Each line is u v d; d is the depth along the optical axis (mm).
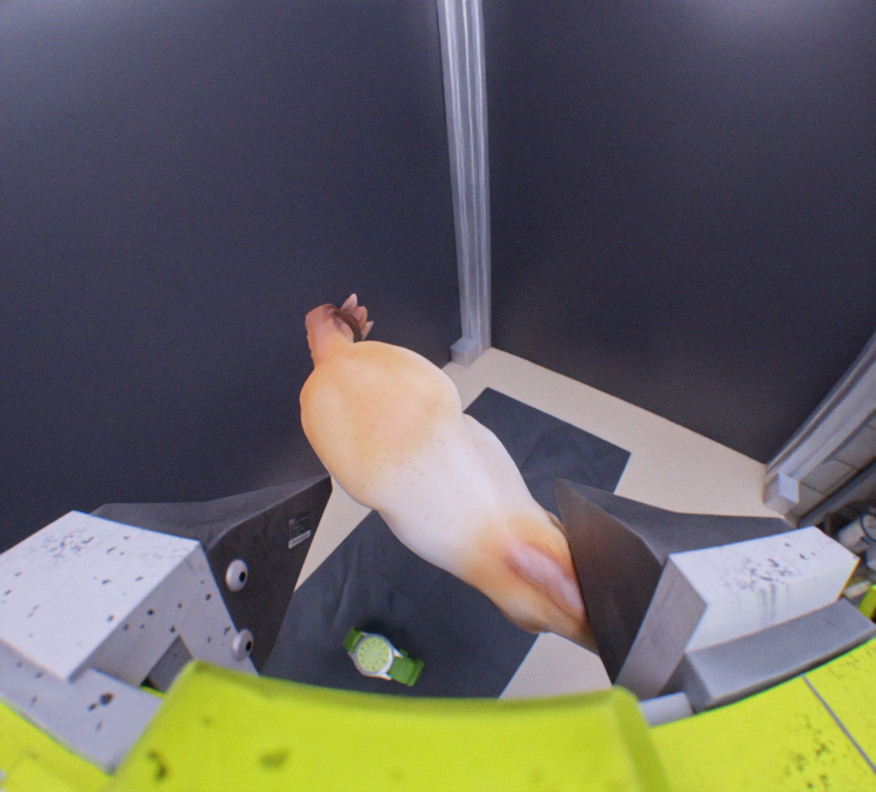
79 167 121
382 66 255
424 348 530
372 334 424
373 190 327
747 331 326
